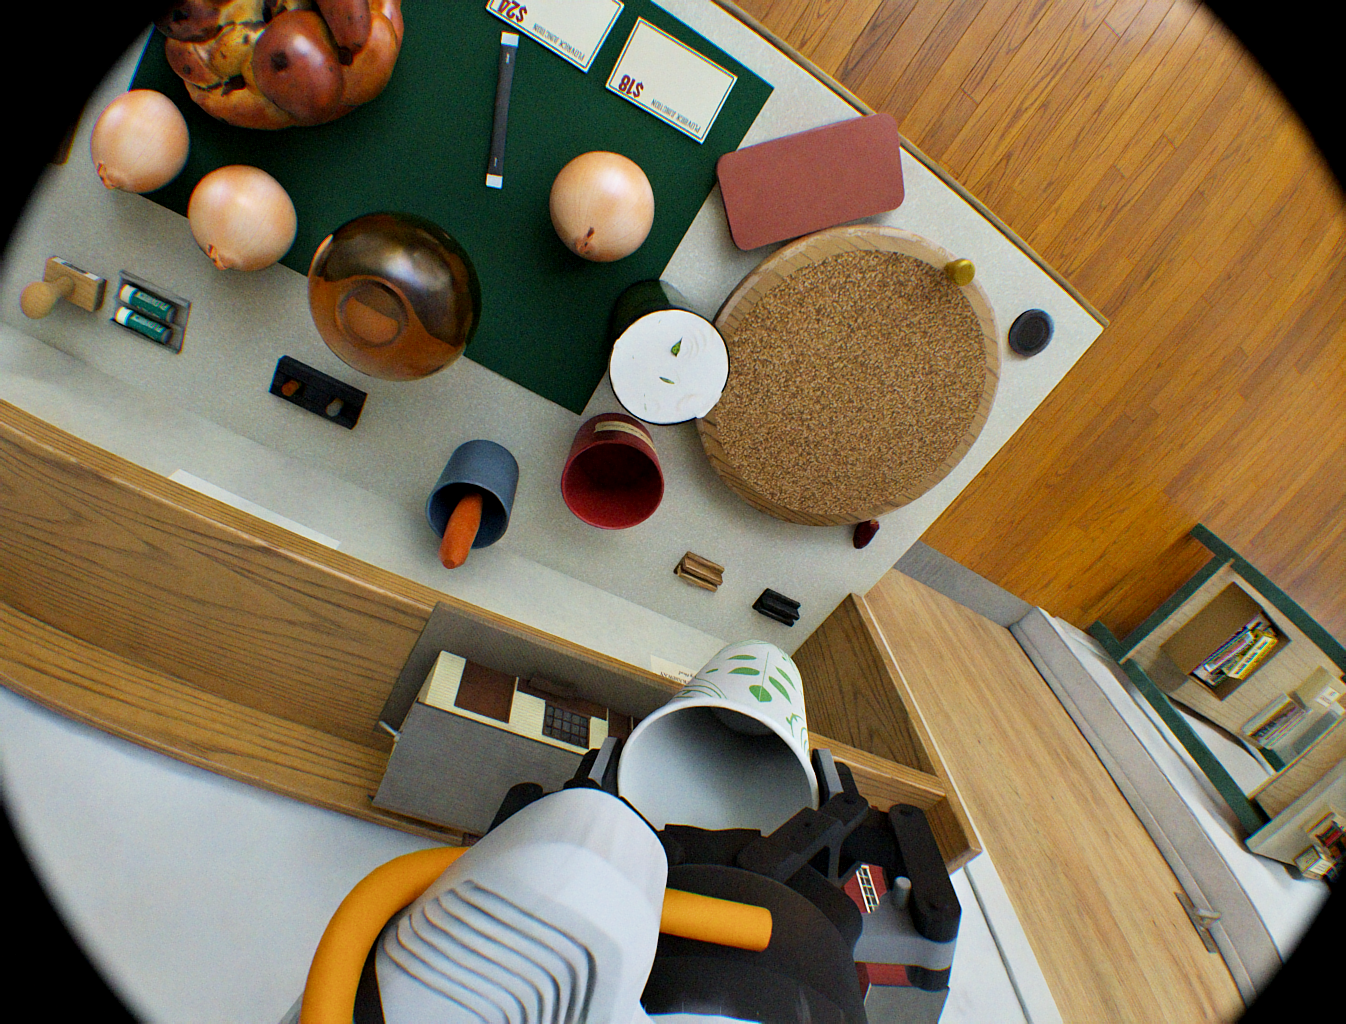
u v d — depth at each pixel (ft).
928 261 1.713
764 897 0.443
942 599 6.164
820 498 2.103
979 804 3.569
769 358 1.827
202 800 1.179
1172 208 4.421
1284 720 7.173
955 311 1.795
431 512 1.842
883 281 1.733
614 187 1.436
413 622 1.223
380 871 0.314
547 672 1.303
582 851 0.271
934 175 1.696
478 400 1.936
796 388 1.884
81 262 1.570
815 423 1.952
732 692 0.829
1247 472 5.864
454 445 2.009
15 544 1.042
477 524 1.782
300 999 0.328
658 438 2.059
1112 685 5.973
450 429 1.979
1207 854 4.184
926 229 1.773
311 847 1.241
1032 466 5.600
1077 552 6.207
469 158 1.568
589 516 1.940
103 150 1.229
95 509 1.025
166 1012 0.860
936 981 0.525
